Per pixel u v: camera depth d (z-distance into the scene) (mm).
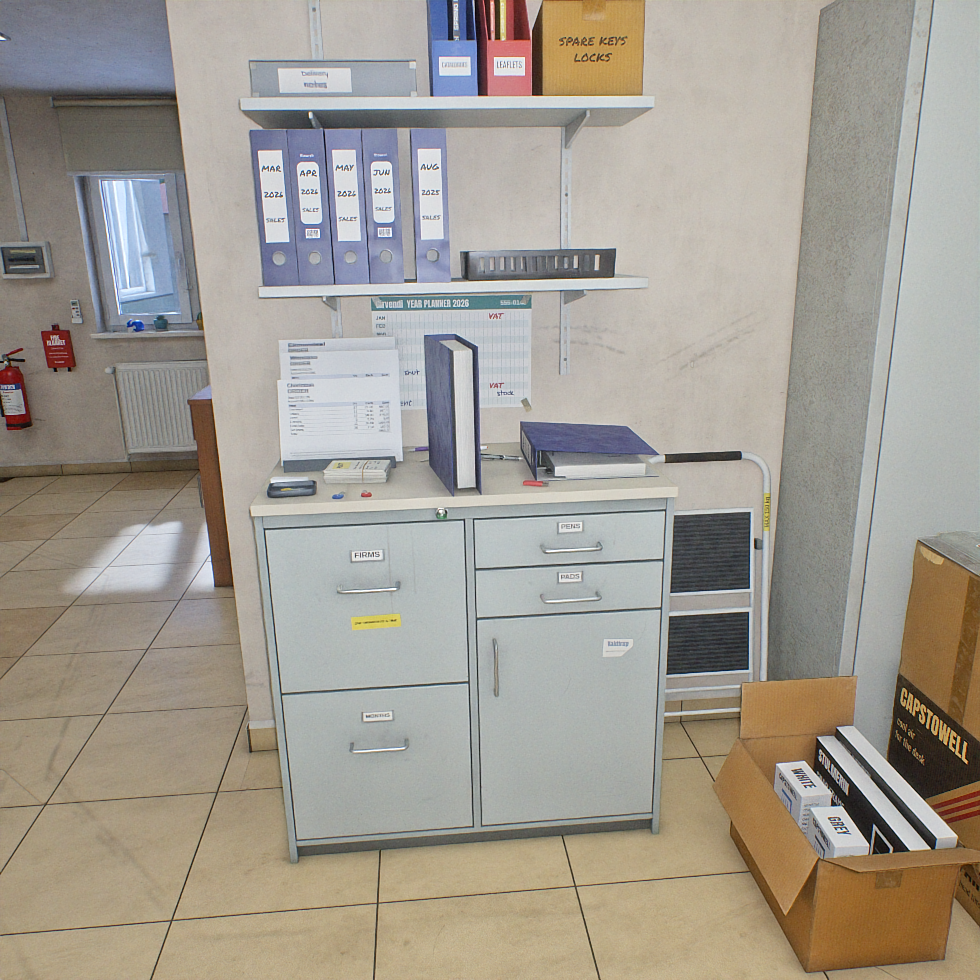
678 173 2113
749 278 2207
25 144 5055
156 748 2490
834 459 2048
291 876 1968
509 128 2046
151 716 2664
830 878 1613
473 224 2103
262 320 2122
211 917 1854
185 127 1979
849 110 1907
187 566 3942
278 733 1906
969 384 1887
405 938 1784
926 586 1906
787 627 2357
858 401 1924
